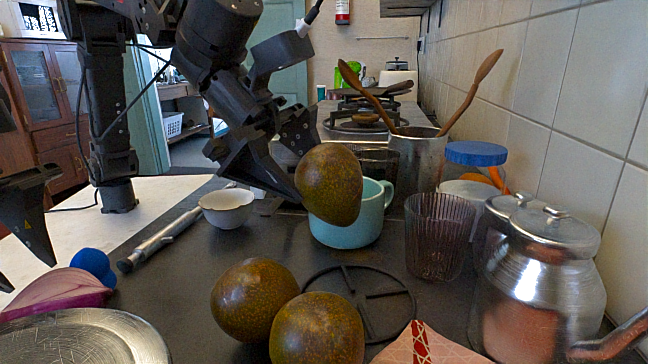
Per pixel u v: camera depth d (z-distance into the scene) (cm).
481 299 28.9
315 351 22.1
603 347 22.5
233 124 35.0
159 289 38.8
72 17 48.4
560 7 45.1
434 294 37.4
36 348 21.6
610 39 35.0
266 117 36.3
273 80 275.8
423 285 38.9
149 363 20.4
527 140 53.3
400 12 188.2
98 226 64.1
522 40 56.7
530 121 52.7
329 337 22.4
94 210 70.9
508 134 61.0
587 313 24.2
